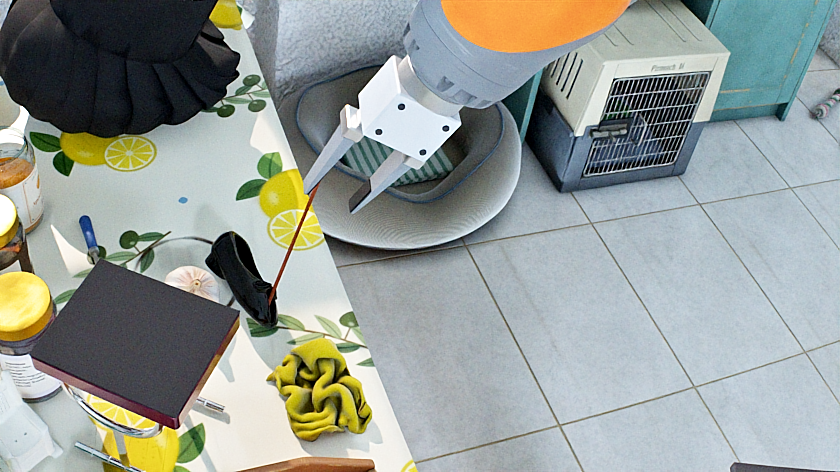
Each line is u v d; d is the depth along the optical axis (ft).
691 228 7.329
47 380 2.497
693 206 7.531
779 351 6.492
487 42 2.106
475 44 2.120
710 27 7.372
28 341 2.417
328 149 2.534
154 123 3.317
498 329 6.303
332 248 6.631
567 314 6.485
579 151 7.085
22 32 3.087
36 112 3.173
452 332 6.230
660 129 8.006
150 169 3.333
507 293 6.552
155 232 3.114
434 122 2.390
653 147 7.808
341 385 2.668
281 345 2.852
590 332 6.393
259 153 3.476
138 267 2.991
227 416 2.638
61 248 2.999
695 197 7.621
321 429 2.575
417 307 6.346
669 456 5.718
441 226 6.515
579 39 2.124
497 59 2.137
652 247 7.102
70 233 3.053
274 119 3.632
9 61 3.120
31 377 2.448
